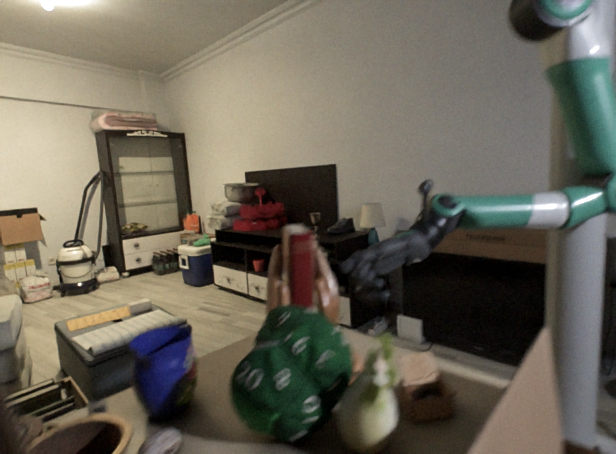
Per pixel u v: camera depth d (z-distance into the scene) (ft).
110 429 1.390
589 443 3.081
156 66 14.839
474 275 6.578
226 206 11.183
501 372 6.266
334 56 9.552
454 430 1.646
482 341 6.638
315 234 9.227
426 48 7.800
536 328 5.975
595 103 2.350
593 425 3.074
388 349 1.578
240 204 11.554
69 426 1.364
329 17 9.494
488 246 6.920
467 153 7.496
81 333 6.585
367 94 8.998
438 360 2.254
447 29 7.439
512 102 6.793
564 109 2.498
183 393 1.829
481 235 6.965
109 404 2.004
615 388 5.646
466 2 7.116
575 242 2.883
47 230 13.264
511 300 6.190
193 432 1.738
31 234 12.165
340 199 10.074
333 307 2.179
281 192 11.683
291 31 10.514
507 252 6.696
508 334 6.300
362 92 9.093
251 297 10.700
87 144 14.315
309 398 1.547
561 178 2.903
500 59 6.836
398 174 8.693
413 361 1.895
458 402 1.840
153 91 16.040
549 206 2.463
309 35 10.057
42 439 1.299
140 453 1.527
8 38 11.330
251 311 9.888
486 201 2.492
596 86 2.326
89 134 14.366
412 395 1.863
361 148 9.345
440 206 2.477
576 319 2.953
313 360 1.594
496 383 1.981
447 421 1.707
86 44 12.163
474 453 1.033
